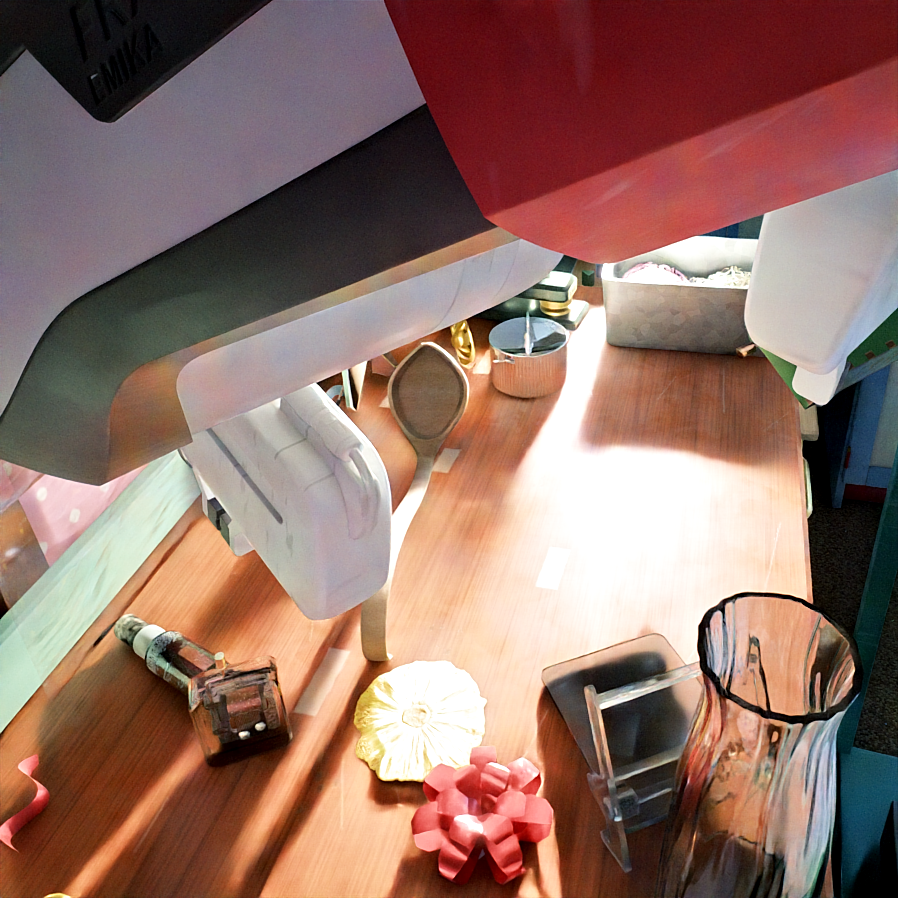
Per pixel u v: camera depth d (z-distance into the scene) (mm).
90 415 156
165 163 108
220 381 176
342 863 492
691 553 696
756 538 709
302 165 96
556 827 507
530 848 497
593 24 66
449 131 73
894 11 60
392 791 529
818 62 63
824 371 325
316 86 90
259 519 356
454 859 472
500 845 477
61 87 116
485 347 983
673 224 89
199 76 99
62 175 122
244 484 357
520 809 493
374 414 874
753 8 62
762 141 71
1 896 481
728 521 727
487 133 72
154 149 108
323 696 588
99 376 144
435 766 523
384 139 87
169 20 98
